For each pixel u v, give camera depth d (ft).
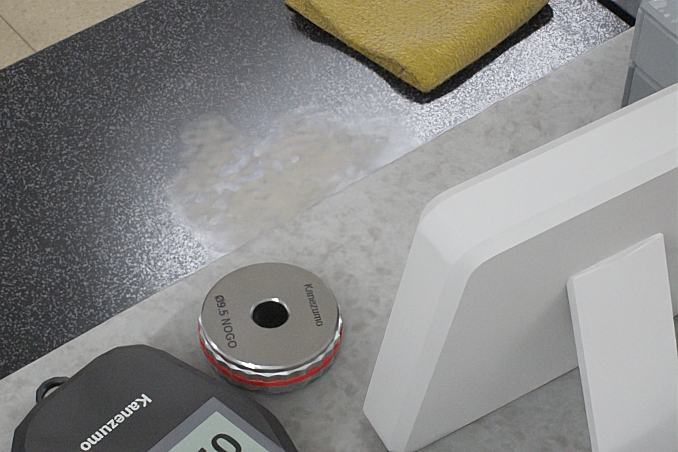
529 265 1.250
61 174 4.051
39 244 3.913
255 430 1.425
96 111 4.185
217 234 3.938
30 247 3.907
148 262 3.882
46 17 8.269
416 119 4.180
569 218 1.215
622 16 4.468
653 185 1.253
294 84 4.253
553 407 1.518
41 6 8.319
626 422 1.402
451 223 1.196
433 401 1.393
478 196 1.205
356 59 4.312
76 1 8.345
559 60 4.318
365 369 1.542
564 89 1.773
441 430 1.472
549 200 1.210
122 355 1.475
